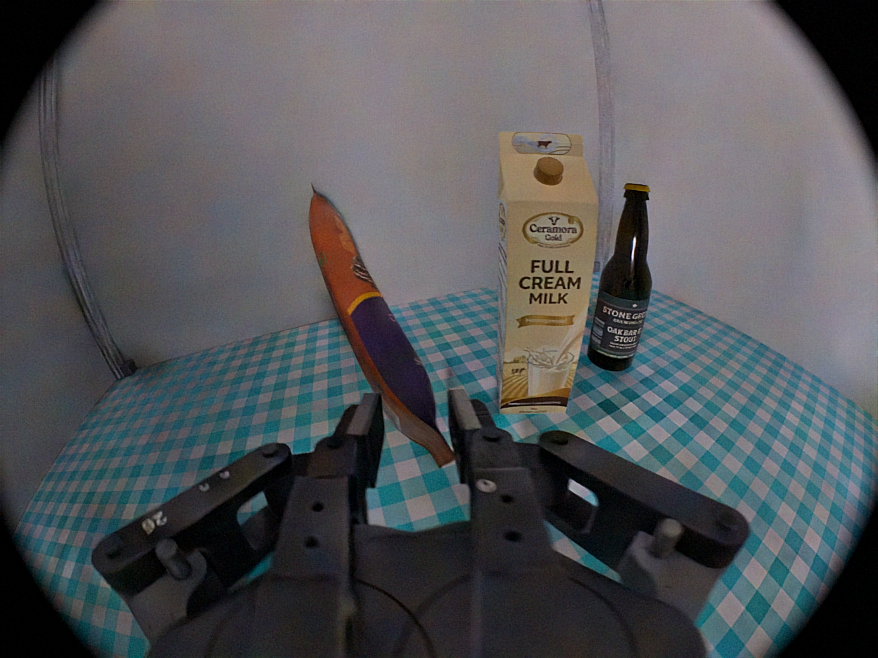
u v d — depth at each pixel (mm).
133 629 62
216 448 252
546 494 68
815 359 207
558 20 370
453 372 358
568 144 186
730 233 338
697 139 332
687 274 456
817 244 179
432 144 451
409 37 340
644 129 434
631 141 479
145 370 409
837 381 164
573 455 63
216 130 316
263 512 64
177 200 339
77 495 143
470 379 343
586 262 200
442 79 396
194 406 315
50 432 177
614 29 356
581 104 484
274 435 274
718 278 387
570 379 254
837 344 165
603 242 640
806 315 220
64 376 235
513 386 266
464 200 518
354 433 81
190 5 171
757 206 269
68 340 257
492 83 421
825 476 95
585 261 199
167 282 387
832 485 83
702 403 243
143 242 338
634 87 403
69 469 168
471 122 450
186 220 360
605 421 255
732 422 206
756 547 93
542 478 68
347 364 393
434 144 452
